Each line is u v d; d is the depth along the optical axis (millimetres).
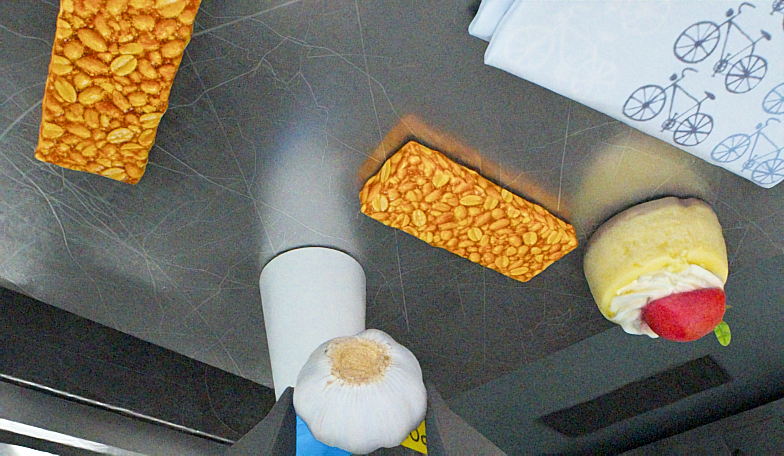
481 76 270
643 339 2229
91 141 261
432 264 385
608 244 359
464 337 465
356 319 360
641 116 274
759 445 2496
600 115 294
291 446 254
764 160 306
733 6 233
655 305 346
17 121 262
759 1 232
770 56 255
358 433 241
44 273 353
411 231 336
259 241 351
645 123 278
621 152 317
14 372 414
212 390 542
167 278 370
